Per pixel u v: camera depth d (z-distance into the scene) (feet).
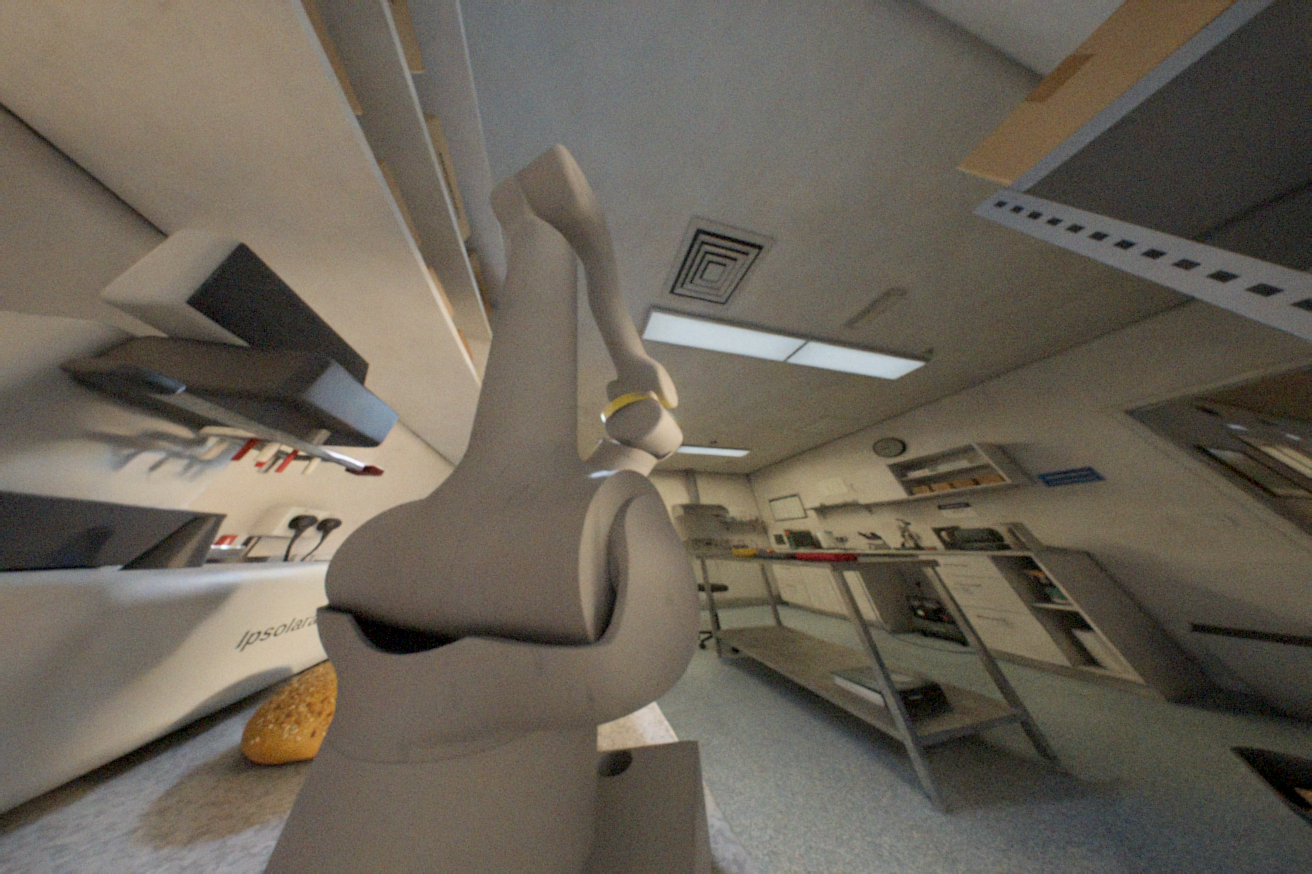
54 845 0.262
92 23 0.680
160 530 0.663
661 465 15.925
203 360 0.608
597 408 9.244
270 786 0.323
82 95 0.786
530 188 0.642
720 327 5.760
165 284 0.579
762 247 4.317
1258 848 2.325
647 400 0.843
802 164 3.383
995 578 6.173
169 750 0.386
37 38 0.699
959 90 2.848
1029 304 5.460
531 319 0.418
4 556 0.480
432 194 1.506
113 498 0.615
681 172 3.435
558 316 0.451
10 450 0.496
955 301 5.361
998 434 7.666
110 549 0.593
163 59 0.732
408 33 1.215
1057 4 1.879
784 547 12.515
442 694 0.166
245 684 0.463
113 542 0.596
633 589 0.176
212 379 0.587
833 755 3.428
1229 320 5.080
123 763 0.363
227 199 1.023
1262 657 4.152
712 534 15.023
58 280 0.931
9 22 0.677
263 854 0.250
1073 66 1.260
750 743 3.660
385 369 1.997
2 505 0.473
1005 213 1.410
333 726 0.181
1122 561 5.764
